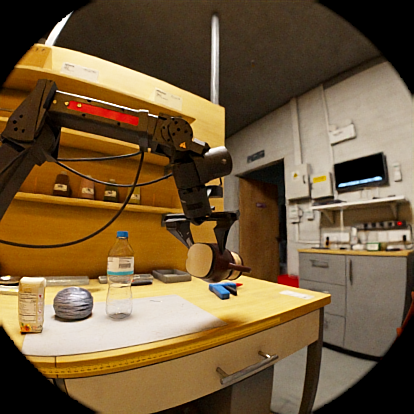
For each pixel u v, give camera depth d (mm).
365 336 1346
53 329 350
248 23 1635
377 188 1719
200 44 1891
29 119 279
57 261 783
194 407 774
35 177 726
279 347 514
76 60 896
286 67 2124
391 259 1302
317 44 1771
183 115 1009
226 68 2202
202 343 386
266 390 701
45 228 774
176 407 768
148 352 329
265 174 5381
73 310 402
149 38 1813
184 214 409
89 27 1620
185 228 453
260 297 665
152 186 1049
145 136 355
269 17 1553
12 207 714
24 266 714
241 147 3489
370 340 1306
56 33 854
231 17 1586
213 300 626
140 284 774
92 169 901
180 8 1508
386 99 1698
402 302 1180
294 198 2435
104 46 1872
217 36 1495
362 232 1838
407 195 1537
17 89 743
